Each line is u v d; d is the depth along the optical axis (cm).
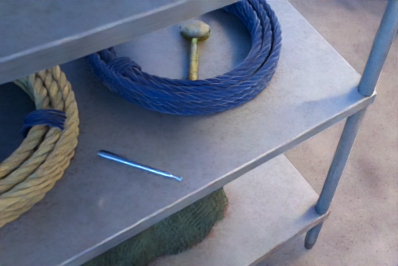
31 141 95.8
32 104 106.2
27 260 91.5
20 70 61.8
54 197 97.6
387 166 196.9
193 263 144.0
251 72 114.2
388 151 200.5
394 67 223.5
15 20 62.6
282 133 113.7
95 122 106.7
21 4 64.0
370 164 195.9
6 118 103.8
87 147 103.6
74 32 63.3
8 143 101.3
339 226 180.5
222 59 120.9
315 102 119.7
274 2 133.4
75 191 98.8
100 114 107.8
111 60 108.6
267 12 124.1
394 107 212.2
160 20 69.0
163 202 100.7
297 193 160.6
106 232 96.0
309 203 159.6
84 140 104.3
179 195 102.0
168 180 103.2
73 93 102.9
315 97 120.4
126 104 110.1
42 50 61.7
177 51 119.6
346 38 226.8
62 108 100.7
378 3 242.0
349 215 183.4
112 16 65.6
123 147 105.0
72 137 98.3
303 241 175.3
